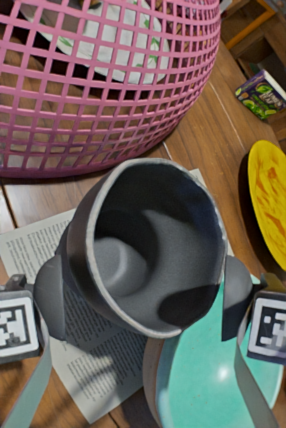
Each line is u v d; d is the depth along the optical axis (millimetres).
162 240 172
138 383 186
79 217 109
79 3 255
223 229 141
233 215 314
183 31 142
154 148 266
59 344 163
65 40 211
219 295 216
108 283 190
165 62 277
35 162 191
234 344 221
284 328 64
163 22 127
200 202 148
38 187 188
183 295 144
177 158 282
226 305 85
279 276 347
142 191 159
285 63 1329
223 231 141
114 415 167
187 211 159
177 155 284
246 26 1422
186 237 165
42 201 187
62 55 109
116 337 188
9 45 95
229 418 168
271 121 1565
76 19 253
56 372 156
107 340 184
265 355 65
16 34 208
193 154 300
